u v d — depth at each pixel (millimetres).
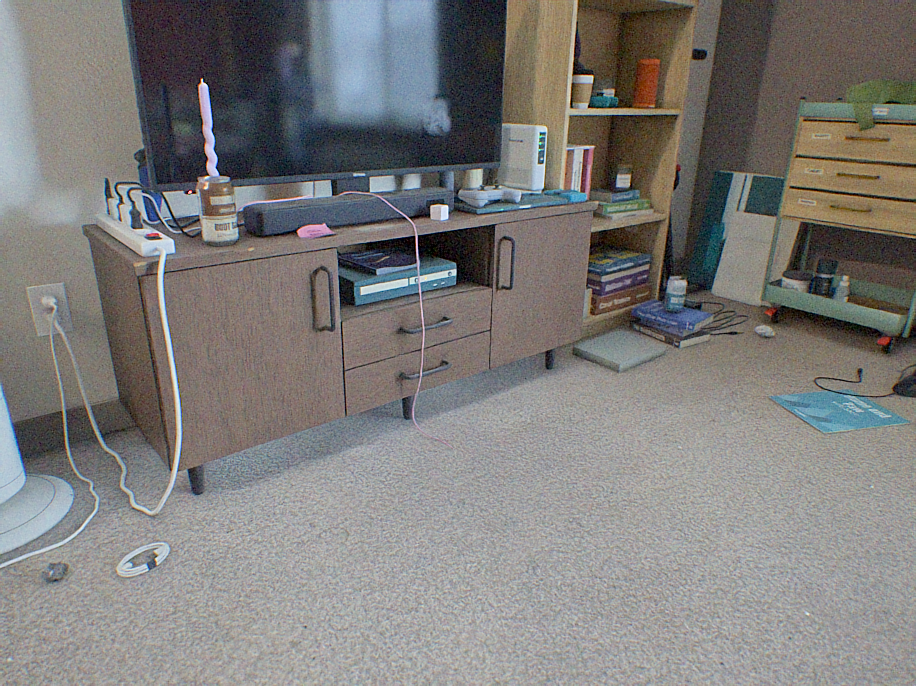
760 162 2685
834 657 971
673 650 977
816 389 1874
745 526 1265
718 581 1119
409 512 1287
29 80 1273
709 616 1043
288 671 929
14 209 1319
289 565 1137
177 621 1013
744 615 1046
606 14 2218
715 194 2793
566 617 1035
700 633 1009
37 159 1319
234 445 1283
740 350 2155
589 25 2182
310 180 1493
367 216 1397
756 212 2662
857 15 2308
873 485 1409
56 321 1379
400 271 1513
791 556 1184
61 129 1331
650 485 1393
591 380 1904
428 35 1580
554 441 1563
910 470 1469
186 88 1266
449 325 1567
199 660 944
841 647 989
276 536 1211
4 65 1242
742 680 929
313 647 970
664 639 997
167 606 1042
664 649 979
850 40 2341
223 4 1265
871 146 2006
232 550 1171
